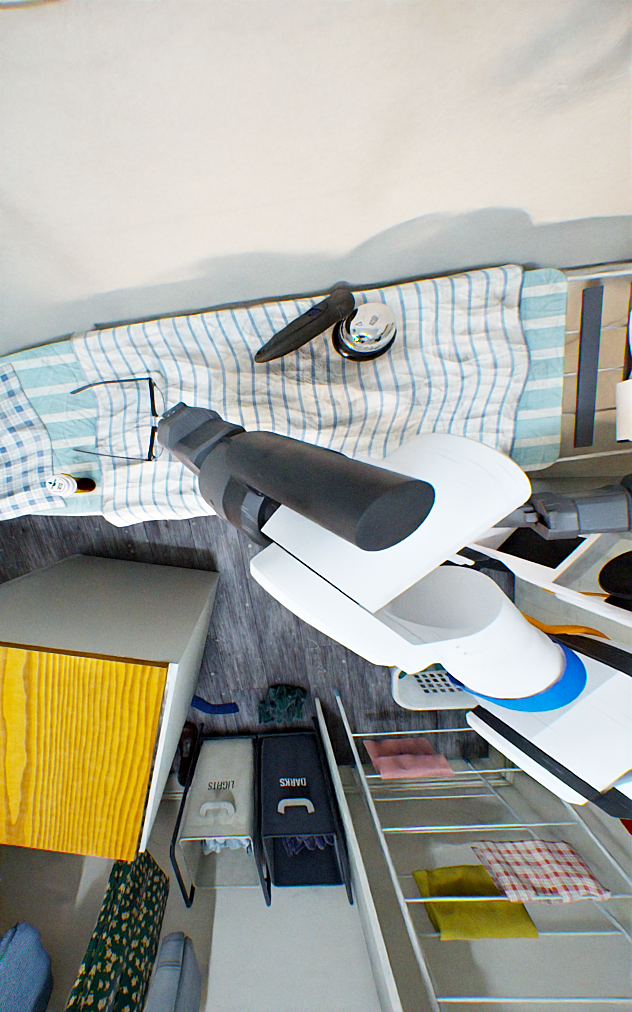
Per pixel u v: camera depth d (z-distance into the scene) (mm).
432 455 140
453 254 467
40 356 486
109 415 502
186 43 216
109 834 838
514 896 882
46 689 730
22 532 1464
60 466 527
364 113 270
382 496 97
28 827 843
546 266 523
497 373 465
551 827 1322
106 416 503
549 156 328
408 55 235
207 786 1346
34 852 1462
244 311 454
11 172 286
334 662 1562
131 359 481
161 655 750
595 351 461
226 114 260
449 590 199
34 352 485
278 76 239
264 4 202
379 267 478
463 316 449
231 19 207
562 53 244
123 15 201
